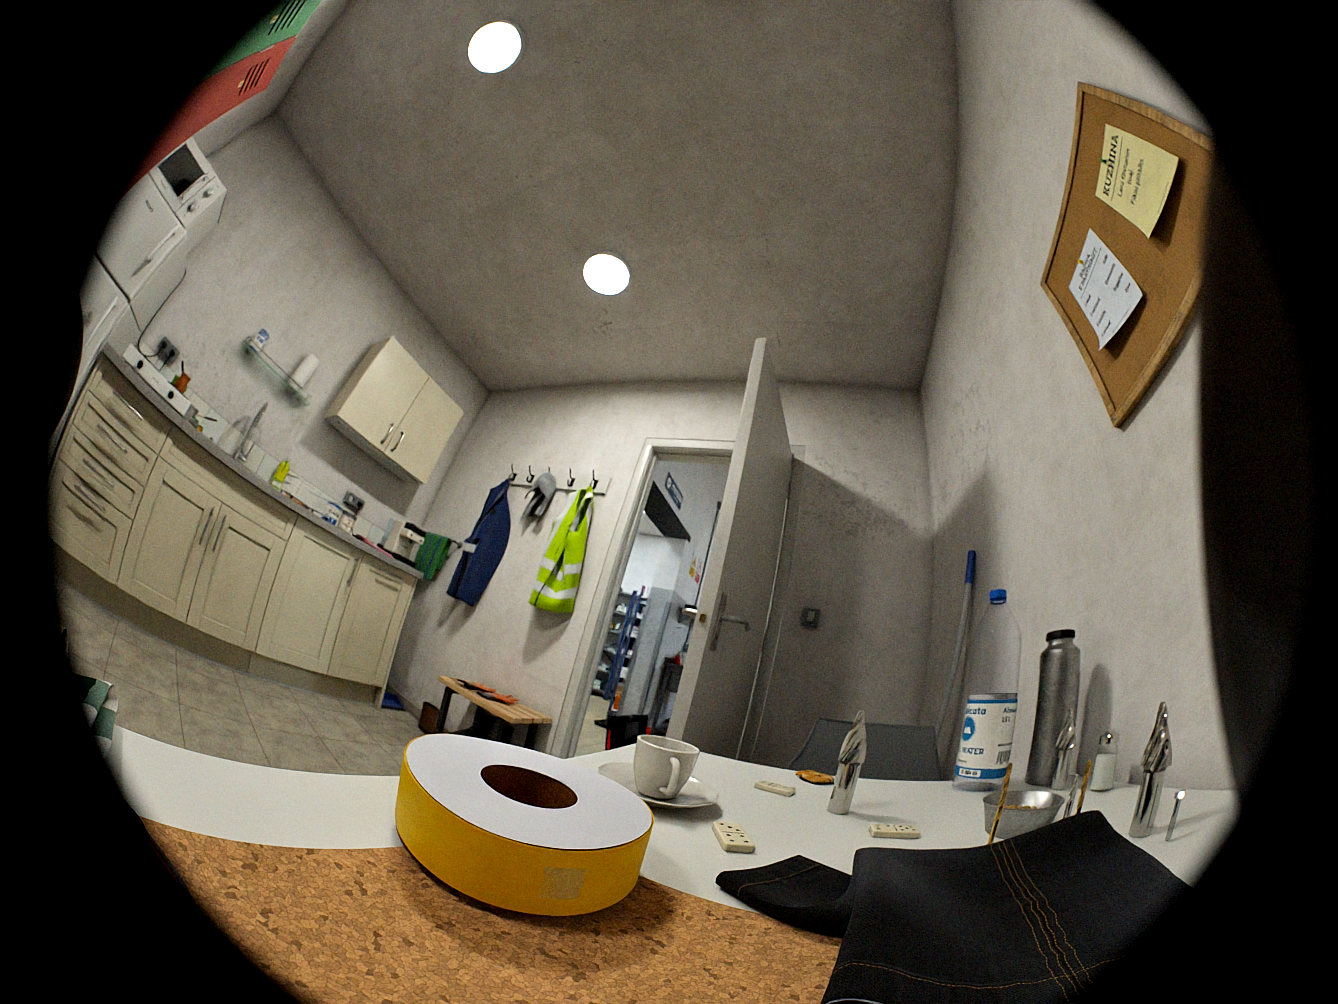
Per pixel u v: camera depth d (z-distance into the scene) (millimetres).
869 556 1598
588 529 2048
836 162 1006
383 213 1383
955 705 903
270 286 1053
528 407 2712
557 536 1906
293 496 1210
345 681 1391
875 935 73
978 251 867
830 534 1697
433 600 2104
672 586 3942
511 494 2331
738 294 1721
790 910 108
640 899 121
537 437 2517
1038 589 604
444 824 94
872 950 63
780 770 498
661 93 882
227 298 809
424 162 1126
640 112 964
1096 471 430
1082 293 392
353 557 1481
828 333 1786
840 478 1813
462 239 1599
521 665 1758
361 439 1732
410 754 127
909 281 1366
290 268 1137
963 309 1107
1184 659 157
